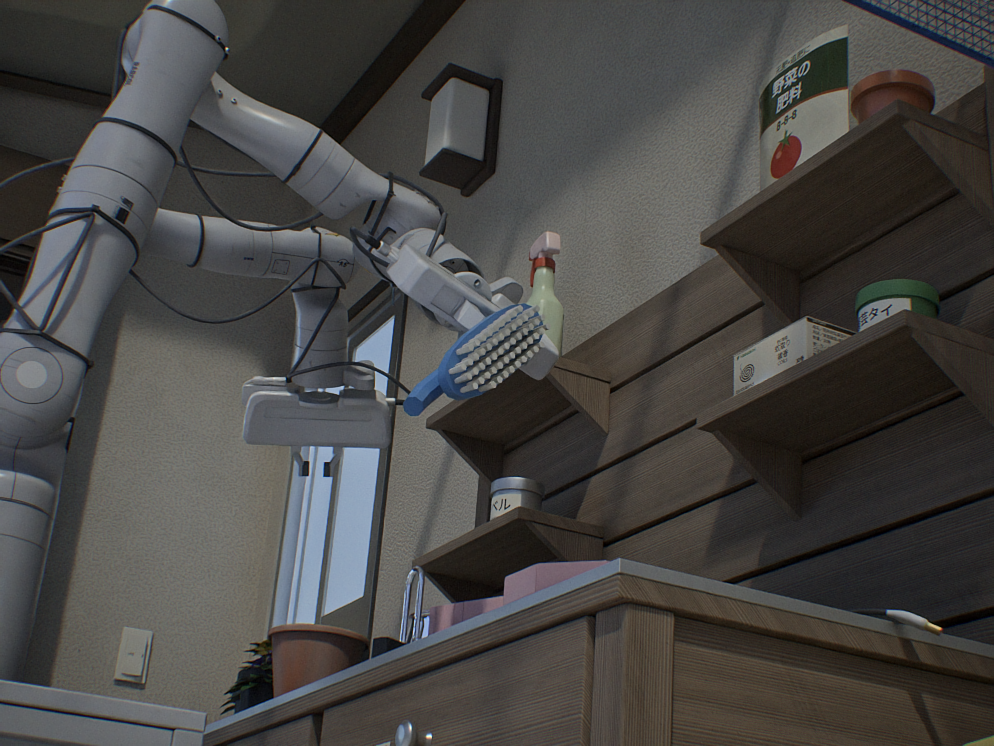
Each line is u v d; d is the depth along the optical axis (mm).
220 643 3490
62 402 1338
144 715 1186
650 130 2383
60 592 3351
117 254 1414
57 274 1378
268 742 1717
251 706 1941
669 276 2212
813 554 1749
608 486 2138
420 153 3336
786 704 1168
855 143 1581
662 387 2074
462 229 2995
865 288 1527
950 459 1530
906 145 1578
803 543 1709
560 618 1182
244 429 2011
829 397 1600
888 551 1578
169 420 3608
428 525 2771
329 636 1830
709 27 2296
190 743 1196
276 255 1899
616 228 2402
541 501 2196
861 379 1551
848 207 1702
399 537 2880
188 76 1504
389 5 3838
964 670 1253
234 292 3805
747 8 2207
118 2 3918
